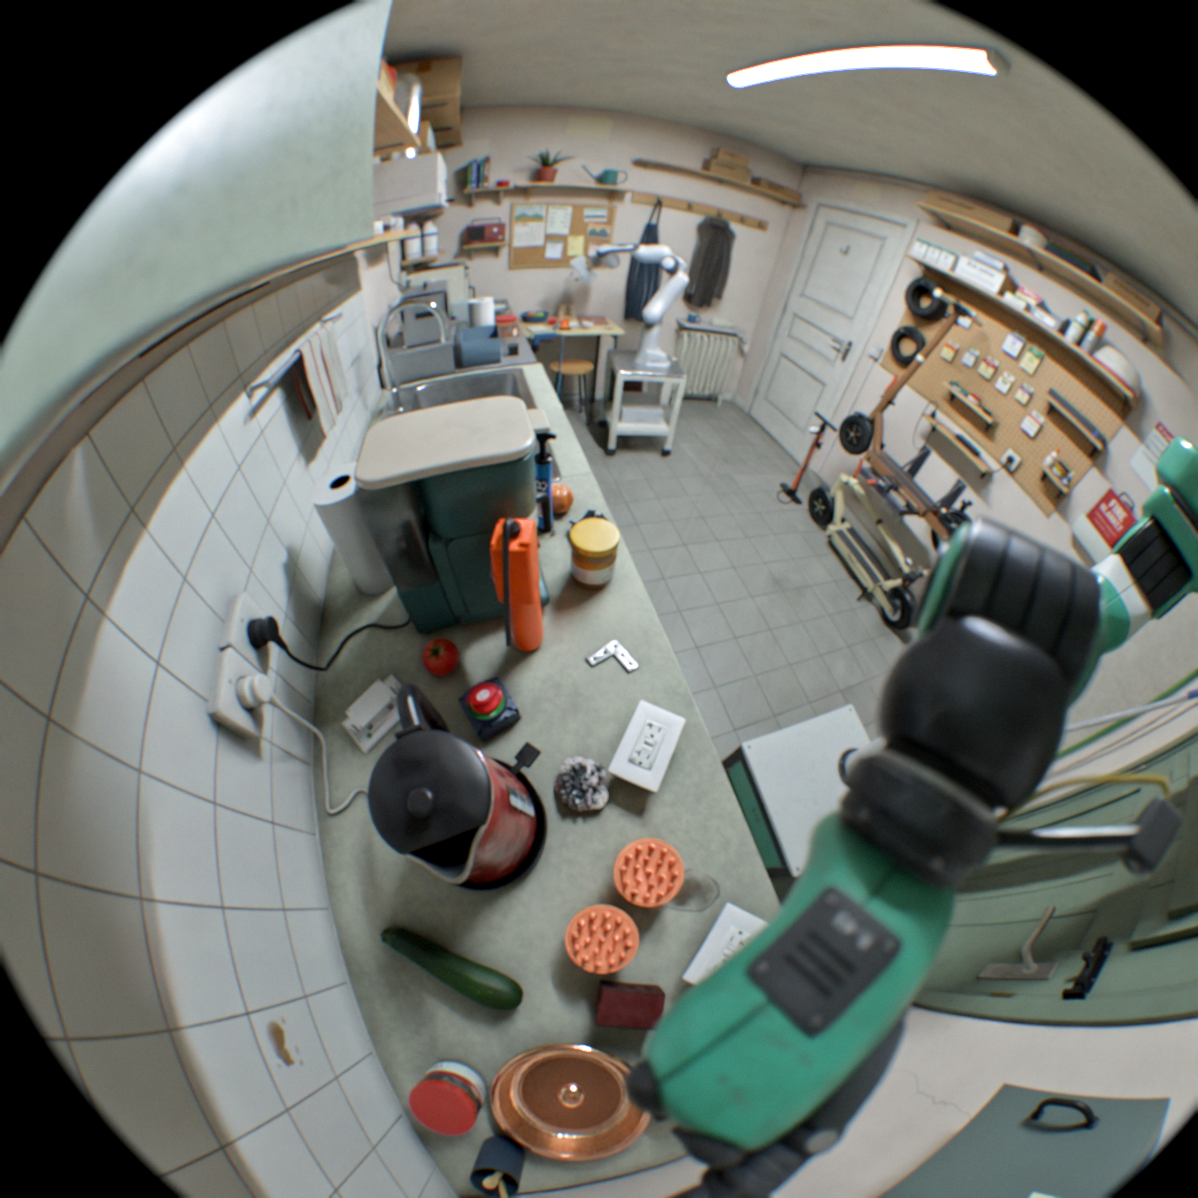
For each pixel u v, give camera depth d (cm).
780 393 270.3
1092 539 96.5
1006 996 29.6
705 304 229.4
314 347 42.8
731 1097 6.7
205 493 26.2
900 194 94.3
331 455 67.0
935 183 69.8
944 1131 13.6
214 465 27.2
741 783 130.4
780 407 276.4
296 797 39.7
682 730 59.8
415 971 36.0
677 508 225.0
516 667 60.9
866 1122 22.0
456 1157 20.5
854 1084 6.5
